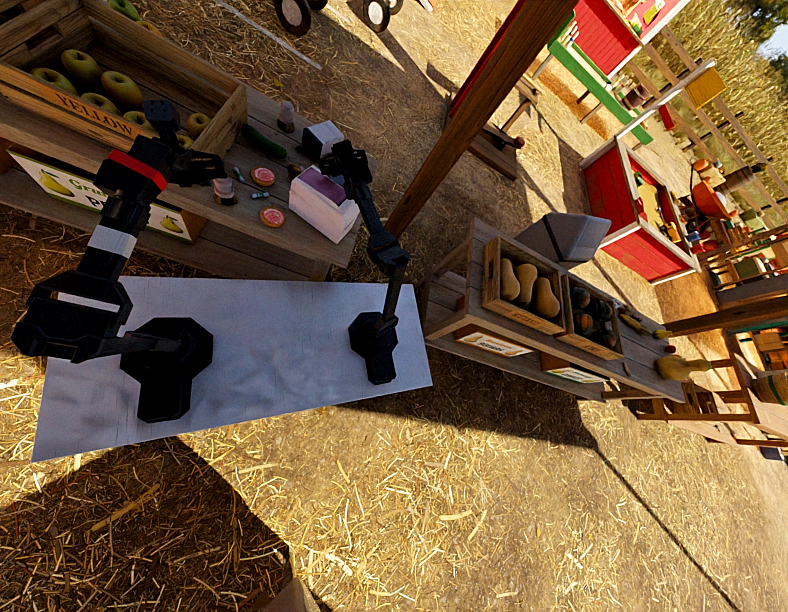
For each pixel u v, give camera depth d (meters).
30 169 0.893
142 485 1.037
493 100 0.944
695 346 4.080
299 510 1.236
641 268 3.820
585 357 1.453
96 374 0.701
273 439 1.276
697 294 4.915
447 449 1.671
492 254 1.261
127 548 0.972
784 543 3.383
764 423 2.062
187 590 1.006
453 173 2.614
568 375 1.976
